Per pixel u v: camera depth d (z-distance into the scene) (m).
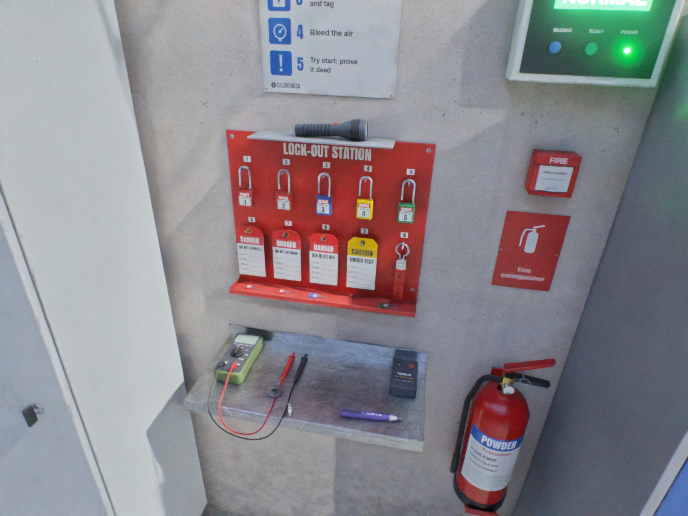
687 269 0.683
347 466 1.500
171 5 0.932
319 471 1.540
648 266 0.797
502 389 1.090
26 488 1.107
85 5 0.838
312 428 1.036
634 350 0.812
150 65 0.999
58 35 0.786
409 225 1.051
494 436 1.089
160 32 0.962
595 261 1.012
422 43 0.876
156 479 1.295
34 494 1.113
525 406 1.089
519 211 0.990
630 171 0.906
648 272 0.794
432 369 1.242
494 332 1.149
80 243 0.894
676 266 0.712
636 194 0.871
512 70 0.811
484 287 1.095
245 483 1.654
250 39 0.933
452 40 0.864
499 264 1.057
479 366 1.207
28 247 0.774
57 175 0.818
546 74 0.803
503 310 1.114
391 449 1.422
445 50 0.874
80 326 0.921
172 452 1.372
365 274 1.109
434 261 1.089
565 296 1.065
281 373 1.176
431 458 1.406
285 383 1.142
